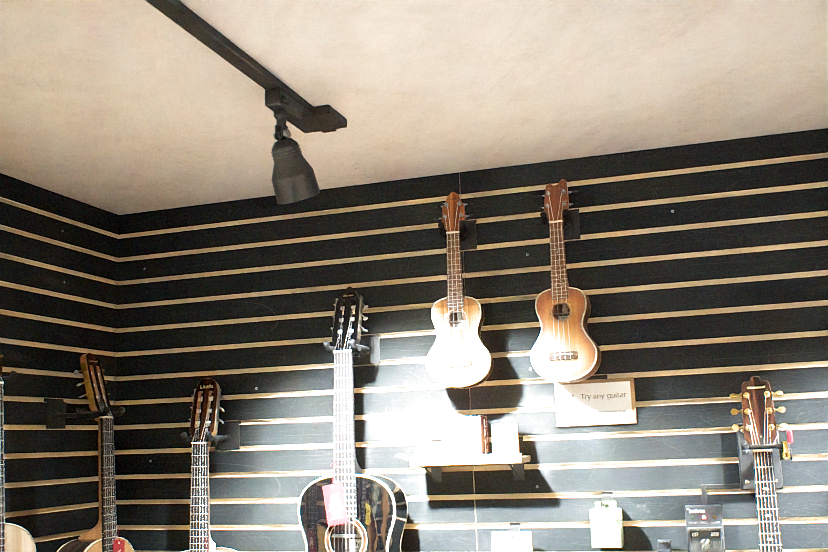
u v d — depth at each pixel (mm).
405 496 2508
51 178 2597
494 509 2527
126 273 2995
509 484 2525
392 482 2506
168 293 2936
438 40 1793
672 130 2387
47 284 2672
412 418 2634
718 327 2418
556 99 2136
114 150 2376
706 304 2436
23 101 2014
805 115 2303
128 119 2156
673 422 2418
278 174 1968
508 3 1648
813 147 2410
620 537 2339
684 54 1900
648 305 2481
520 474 2516
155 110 2105
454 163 2610
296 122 2158
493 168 2669
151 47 1770
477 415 2579
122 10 1614
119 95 2006
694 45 1856
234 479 2774
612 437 2460
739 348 2395
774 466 2300
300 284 2801
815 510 2284
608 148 2522
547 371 2397
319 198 2823
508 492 2522
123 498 2880
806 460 2307
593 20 1728
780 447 2130
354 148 2441
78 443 2741
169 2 1554
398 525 2450
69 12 1611
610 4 1665
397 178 2739
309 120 2148
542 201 2611
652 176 2541
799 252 2383
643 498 2413
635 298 2494
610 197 2554
